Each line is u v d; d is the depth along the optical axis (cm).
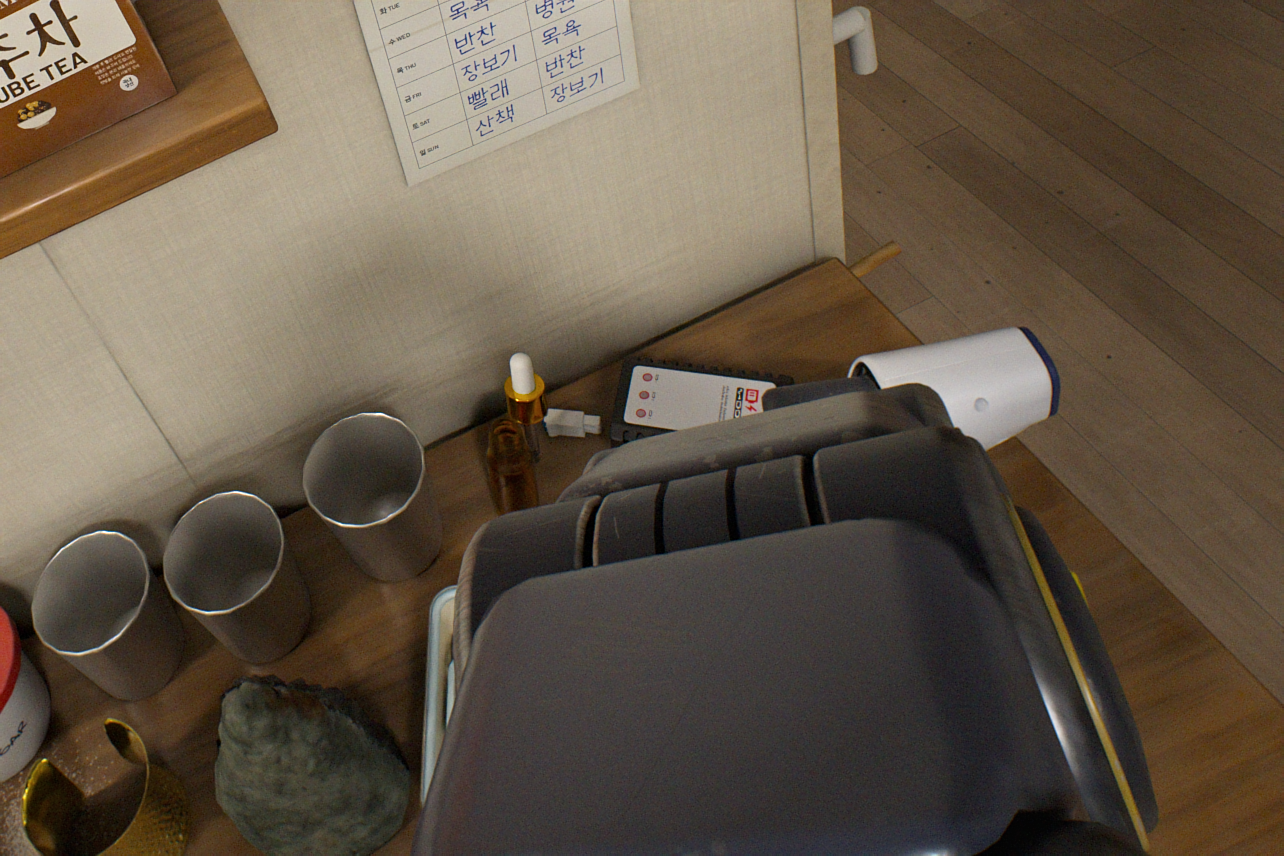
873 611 9.2
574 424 67.9
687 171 66.1
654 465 14.3
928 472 11.1
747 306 71.3
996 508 10.6
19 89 42.8
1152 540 125.3
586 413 69.5
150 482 67.8
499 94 59.2
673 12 59.7
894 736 8.0
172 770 61.8
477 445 70.2
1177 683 50.6
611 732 9.1
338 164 59.1
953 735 7.8
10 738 62.7
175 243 59.0
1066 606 10.4
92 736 64.6
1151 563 123.7
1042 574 10.5
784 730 8.4
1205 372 136.2
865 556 9.9
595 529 12.5
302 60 55.2
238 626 61.1
